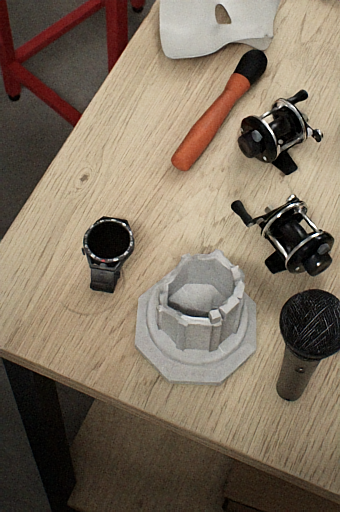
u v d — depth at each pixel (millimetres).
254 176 935
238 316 766
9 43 1883
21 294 836
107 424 1400
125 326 825
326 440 776
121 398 785
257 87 1008
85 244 811
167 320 766
